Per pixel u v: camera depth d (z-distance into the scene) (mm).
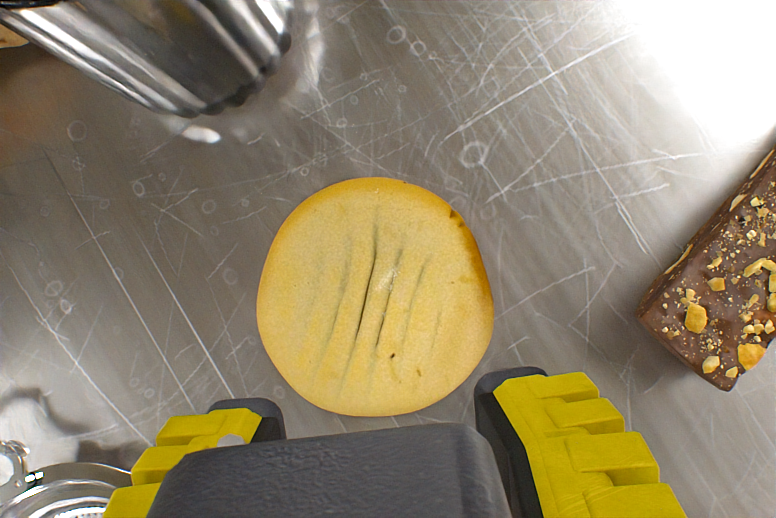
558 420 127
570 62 244
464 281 231
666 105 241
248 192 252
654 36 242
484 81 247
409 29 250
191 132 255
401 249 233
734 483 231
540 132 244
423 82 249
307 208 239
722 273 205
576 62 244
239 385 248
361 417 243
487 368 241
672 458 233
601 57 244
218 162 254
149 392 251
